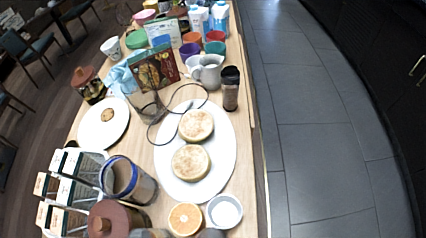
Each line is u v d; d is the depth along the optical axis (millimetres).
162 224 332
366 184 805
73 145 438
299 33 1671
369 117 1051
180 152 390
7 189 868
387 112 921
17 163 1015
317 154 949
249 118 507
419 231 524
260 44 1551
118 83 541
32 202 832
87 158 309
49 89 1527
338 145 964
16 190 872
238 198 356
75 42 2061
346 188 816
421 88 594
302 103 1155
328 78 1281
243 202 350
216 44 576
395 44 748
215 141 420
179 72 561
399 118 803
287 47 1519
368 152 910
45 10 1300
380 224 658
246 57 1447
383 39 852
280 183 884
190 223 302
